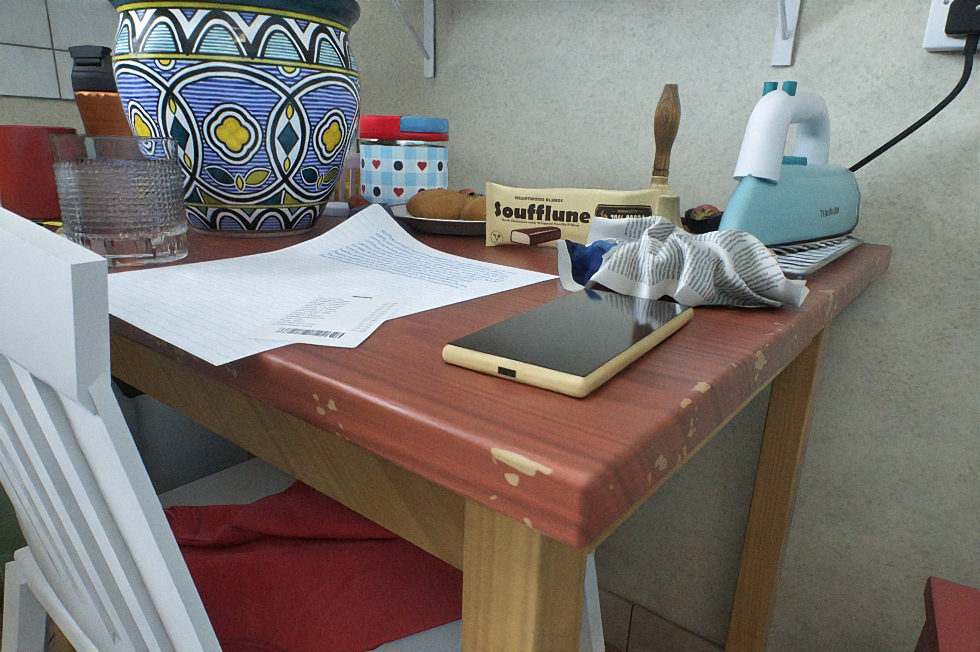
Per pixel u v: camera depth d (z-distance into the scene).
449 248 0.602
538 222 0.590
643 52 0.879
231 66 0.524
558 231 0.591
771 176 0.544
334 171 0.634
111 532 0.343
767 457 0.785
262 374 0.304
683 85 0.855
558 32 0.951
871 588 0.842
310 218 0.647
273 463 0.415
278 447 0.407
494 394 0.262
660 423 0.242
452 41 1.074
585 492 0.200
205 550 0.654
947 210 0.707
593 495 0.202
